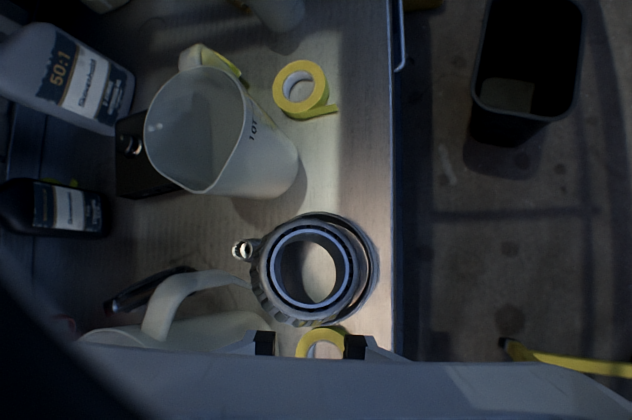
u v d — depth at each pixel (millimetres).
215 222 460
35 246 567
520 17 940
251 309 434
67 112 433
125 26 546
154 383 102
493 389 109
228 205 456
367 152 407
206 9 497
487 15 874
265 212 439
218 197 461
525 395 105
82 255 528
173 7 517
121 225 508
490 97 1206
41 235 420
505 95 1191
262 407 95
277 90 427
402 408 98
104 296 508
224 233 454
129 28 543
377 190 400
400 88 1119
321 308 348
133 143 442
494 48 1098
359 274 398
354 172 410
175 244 476
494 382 114
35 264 563
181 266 450
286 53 450
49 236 433
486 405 100
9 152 525
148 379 104
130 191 453
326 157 421
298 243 423
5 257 519
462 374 119
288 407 96
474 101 873
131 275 495
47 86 392
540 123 871
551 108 947
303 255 420
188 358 120
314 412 95
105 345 125
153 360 116
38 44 367
